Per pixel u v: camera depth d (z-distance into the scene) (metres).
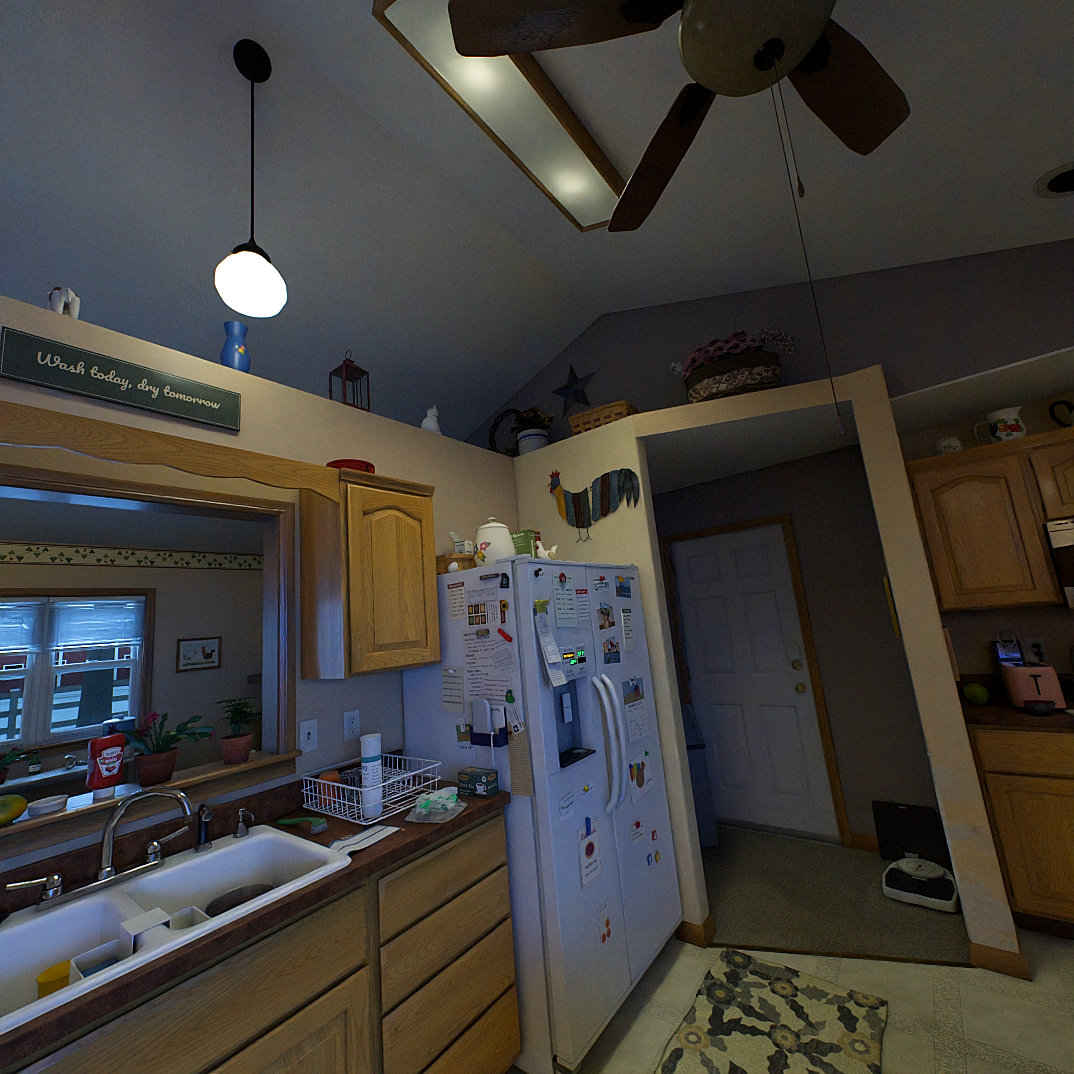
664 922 2.146
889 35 1.475
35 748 3.509
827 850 3.004
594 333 3.652
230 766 1.671
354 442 2.284
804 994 1.923
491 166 2.292
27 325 1.472
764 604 3.432
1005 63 1.502
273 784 1.764
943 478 2.637
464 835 1.618
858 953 2.126
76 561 3.874
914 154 1.861
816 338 2.732
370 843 1.444
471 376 3.732
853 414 2.427
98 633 3.913
